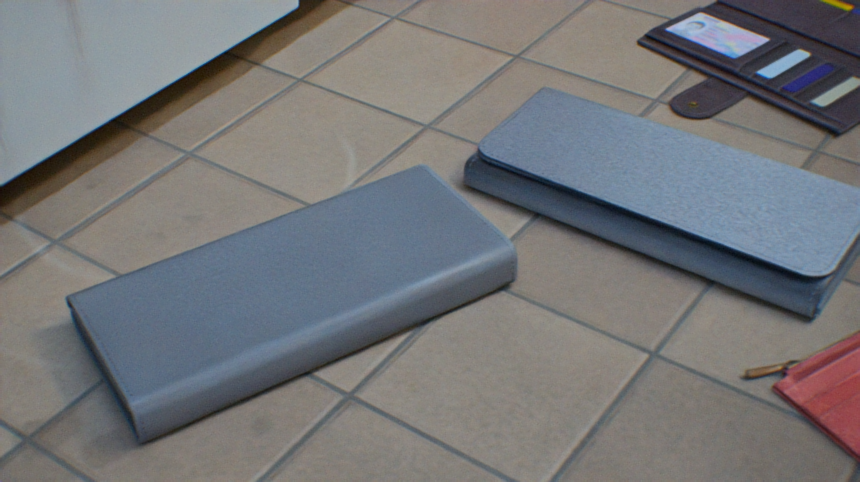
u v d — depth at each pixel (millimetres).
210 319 523
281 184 650
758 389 515
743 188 594
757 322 549
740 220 574
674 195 591
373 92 725
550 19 793
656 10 798
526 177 617
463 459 488
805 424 497
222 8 693
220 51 705
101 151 683
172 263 556
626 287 572
